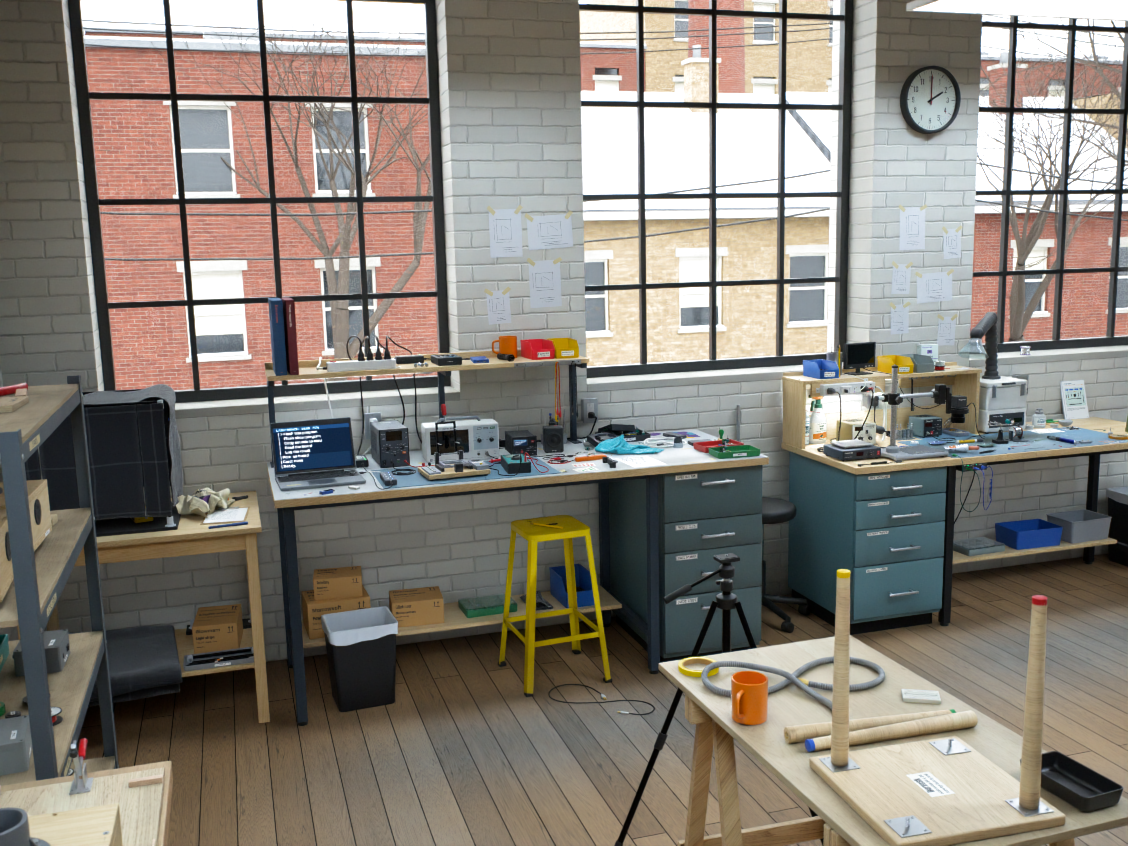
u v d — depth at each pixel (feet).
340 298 16.094
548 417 16.576
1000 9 15.659
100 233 14.977
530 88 15.734
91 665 8.569
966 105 17.896
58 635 8.687
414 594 15.562
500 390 16.288
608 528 16.721
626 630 16.719
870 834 6.457
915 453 16.182
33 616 6.410
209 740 13.361
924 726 7.689
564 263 16.282
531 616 14.376
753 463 14.887
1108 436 17.457
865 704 8.246
